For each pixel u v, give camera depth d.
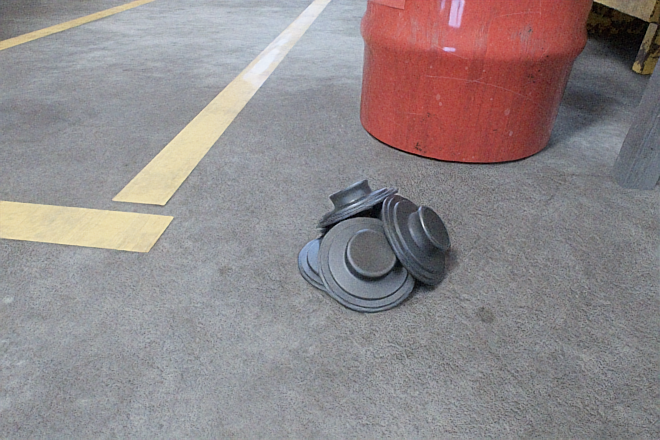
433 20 0.495
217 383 0.296
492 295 0.370
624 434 0.270
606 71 0.945
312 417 0.277
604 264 0.405
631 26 1.259
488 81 0.509
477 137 0.547
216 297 0.364
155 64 0.943
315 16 1.435
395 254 0.352
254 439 0.264
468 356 0.317
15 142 0.608
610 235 0.444
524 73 0.507
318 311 0.353
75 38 1.138
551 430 0.271
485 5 0.468
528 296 0.369
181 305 0.356
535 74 0.512
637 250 0.423
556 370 0.308
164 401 0.284
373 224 0.380
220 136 0.633
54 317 0.343
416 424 0.274
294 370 0.306
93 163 0.559
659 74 0.472
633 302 0.365
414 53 0.517
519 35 0.482
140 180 0.522
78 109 0.716
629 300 0.367
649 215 0.475
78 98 0.760
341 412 0.280
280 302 0.360
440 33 0.496
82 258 0.403
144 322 0.340
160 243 0.423
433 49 0.502
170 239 0.429
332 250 0.366
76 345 0.321
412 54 0.520
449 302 0.363
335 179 0.532
